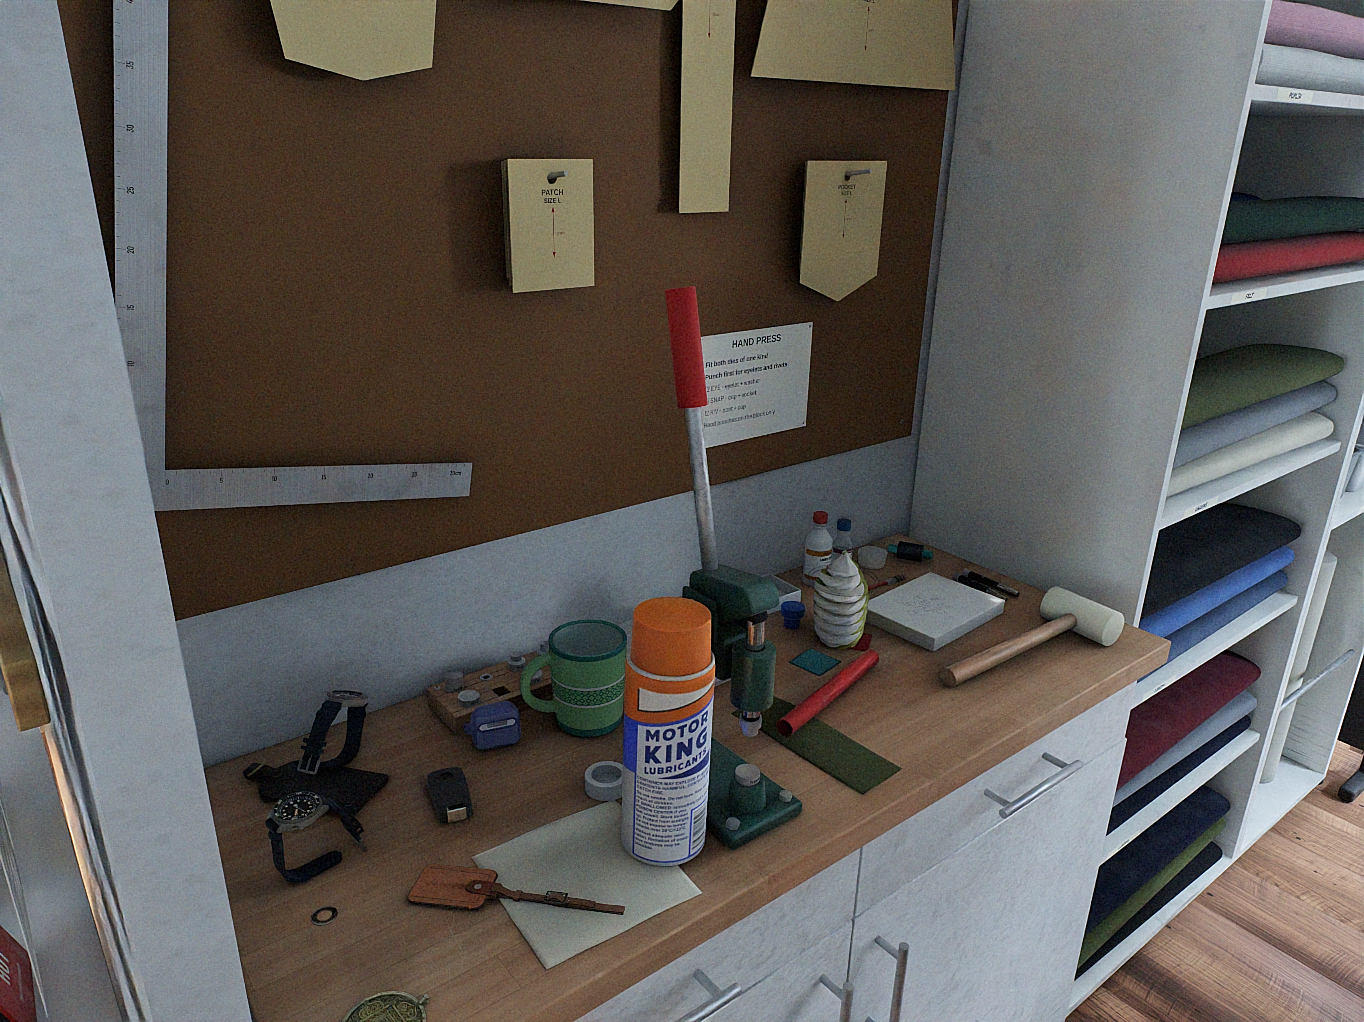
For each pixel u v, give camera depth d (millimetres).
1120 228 1316
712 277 1271
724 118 1187
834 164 1306
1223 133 1191
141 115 816
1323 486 1834
